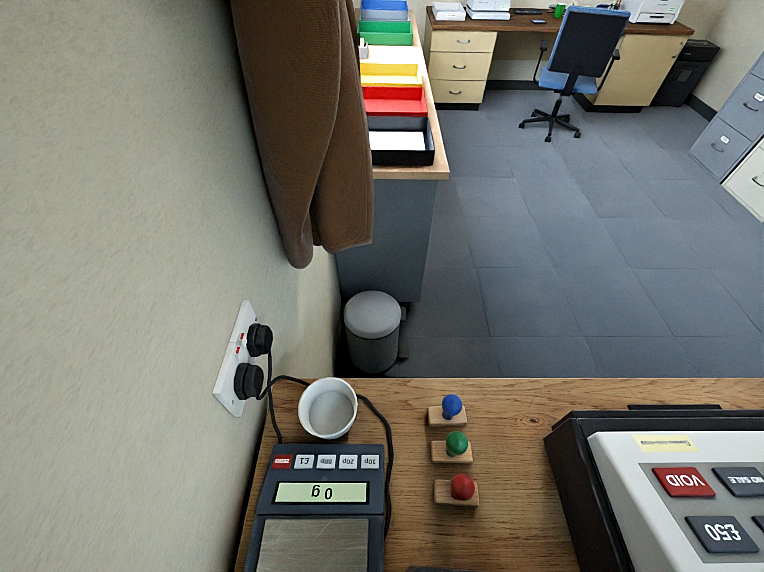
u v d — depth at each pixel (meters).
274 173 0.539
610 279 2.084
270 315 0.646
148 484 0.307
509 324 1.860
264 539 0.414
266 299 0.623
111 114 0.263
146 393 0.304
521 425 0.562
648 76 3.252
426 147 1.317
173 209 0.342
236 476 0.496
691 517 0.343
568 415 0.494
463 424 0.550
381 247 1.508
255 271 0.568
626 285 2.056
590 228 2.385
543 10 3.298
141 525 0.298
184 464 0.363
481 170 2.829
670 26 3.022
